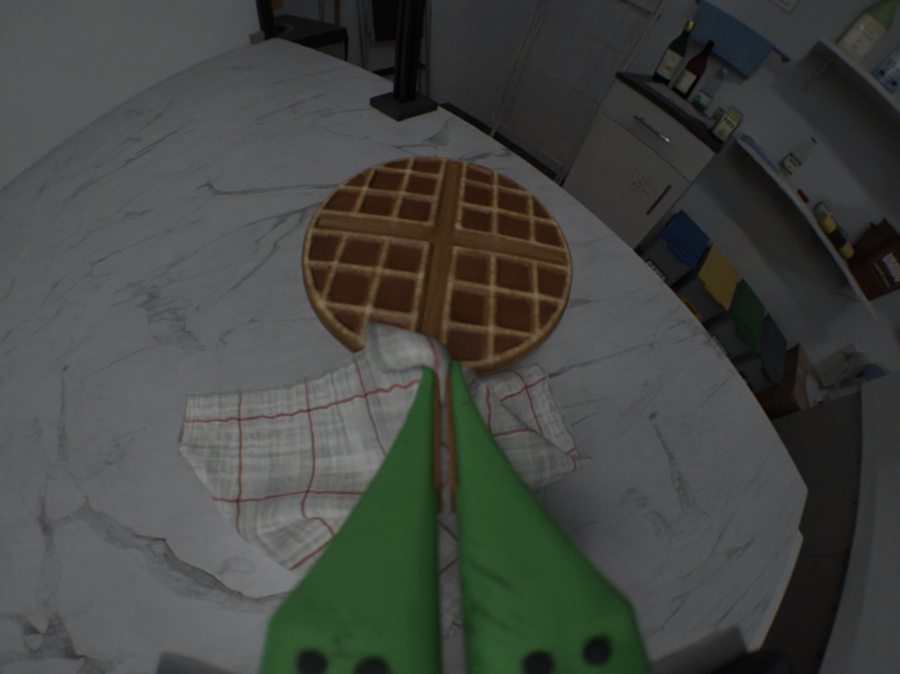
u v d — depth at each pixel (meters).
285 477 0.149
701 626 0.138
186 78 0.339
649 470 0.188
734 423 0.216
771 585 0.153
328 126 0.281
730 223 1.002
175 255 0.194
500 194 0.214
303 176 0.245
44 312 0.142
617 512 0.174
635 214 1.030
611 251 0.264
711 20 0.496
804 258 0.770
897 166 0.307
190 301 0.182
